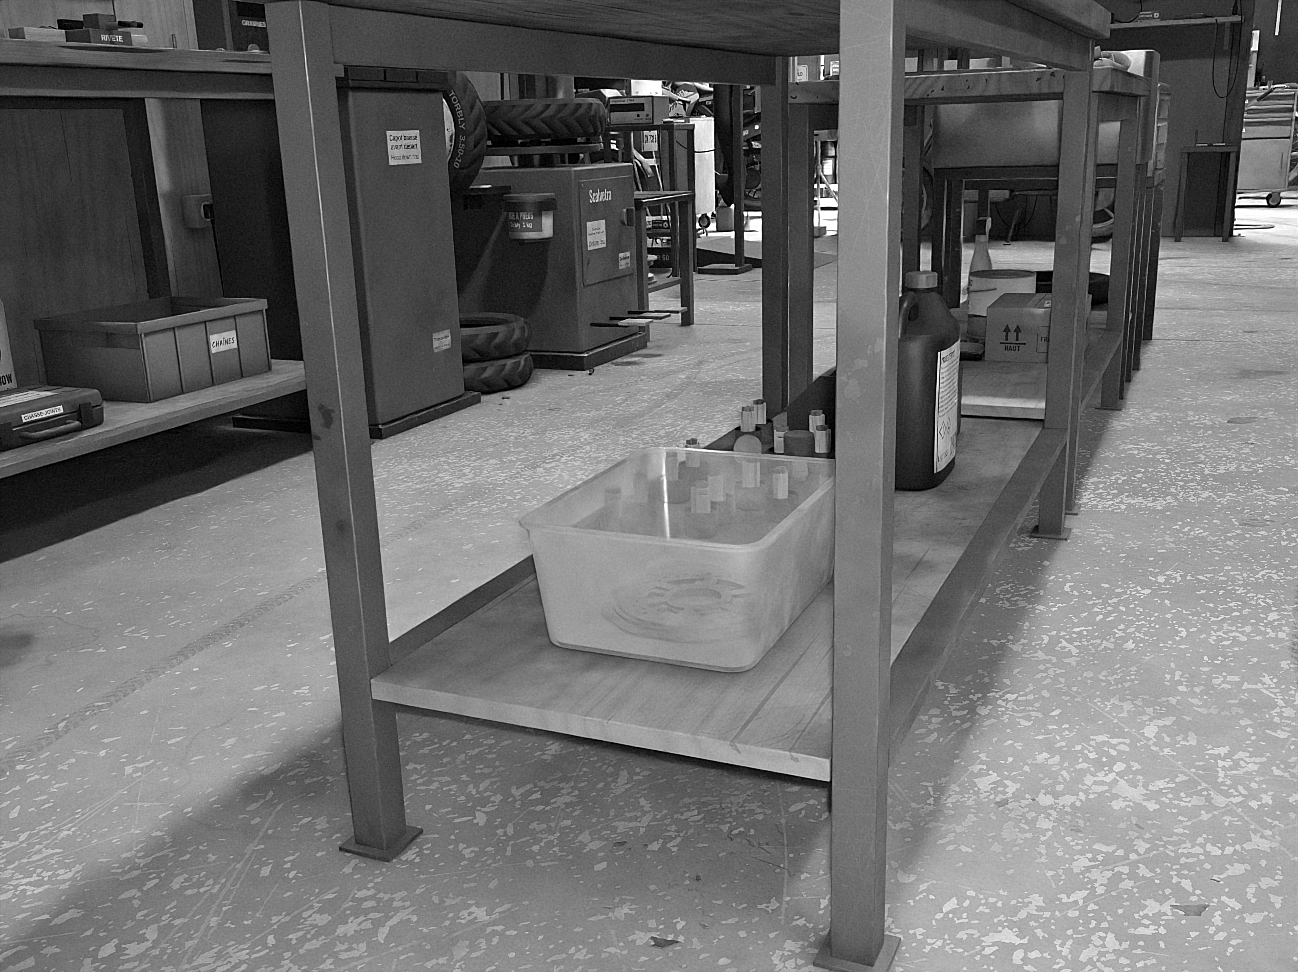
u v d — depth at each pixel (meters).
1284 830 1.327
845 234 0.961
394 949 1.179
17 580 2.227
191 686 1.767
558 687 1.246
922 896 1.233
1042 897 1.225
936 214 3.421
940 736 1.552
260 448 3.132
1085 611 1.929
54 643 1.938
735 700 1.205
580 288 3.972
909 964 1.134
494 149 3.967
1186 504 2.439
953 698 1.653
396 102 3.129
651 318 4.086
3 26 2.870
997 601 1.980
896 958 1.143
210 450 3.128
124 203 3.221
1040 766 1.472
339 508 1.236
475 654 1.332
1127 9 7.511
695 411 3.384
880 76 0.920
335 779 1.496
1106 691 1.659
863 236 0.955
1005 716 1.598
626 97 6.384
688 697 1.214
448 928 1.207
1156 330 4.407
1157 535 2.265
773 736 1.131
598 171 4.015
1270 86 9.528
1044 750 1.509
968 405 2.433
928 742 1.538
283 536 2.426
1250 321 4.527
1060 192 2.115
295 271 1.182
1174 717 1.581
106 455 3.112
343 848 1.342
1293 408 3.191
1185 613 1.909
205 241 3.485
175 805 1.450
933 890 1.242
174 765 1.543
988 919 1.194
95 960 1.179
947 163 3.365
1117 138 3.181
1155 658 1.754
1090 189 2.243
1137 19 7.503
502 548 2.313
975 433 2.200
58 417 2.396
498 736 1.589
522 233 3.820
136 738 1.617
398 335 3.219
